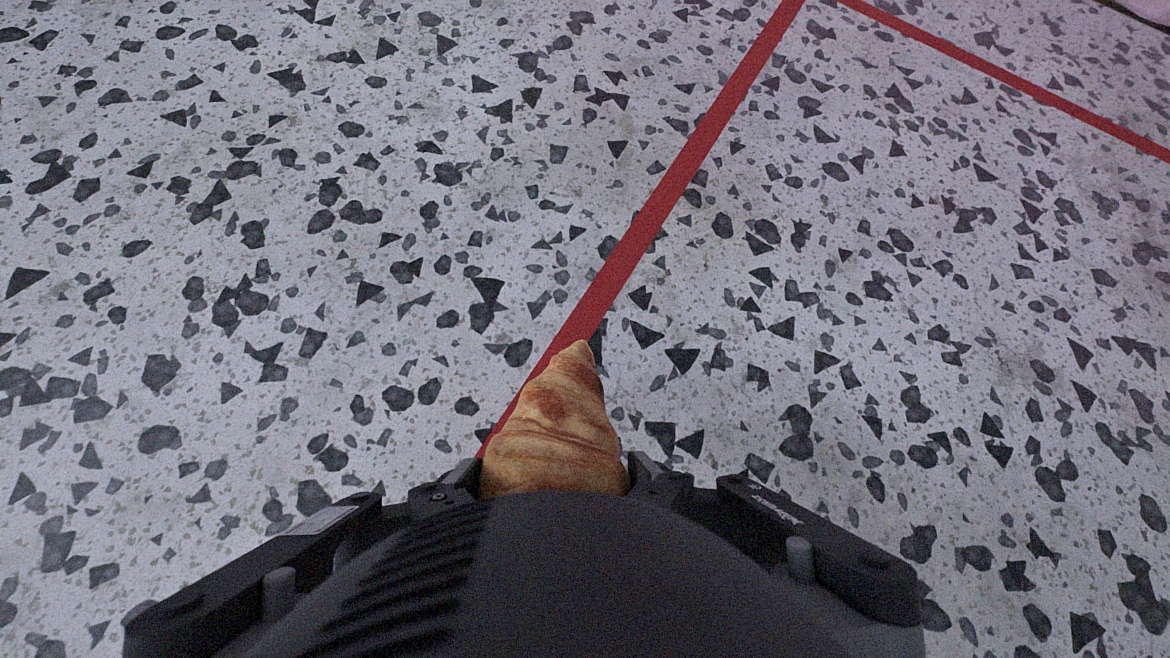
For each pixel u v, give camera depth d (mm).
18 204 240
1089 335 280
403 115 288
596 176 286
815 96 333
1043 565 226
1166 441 258
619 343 246
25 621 177
